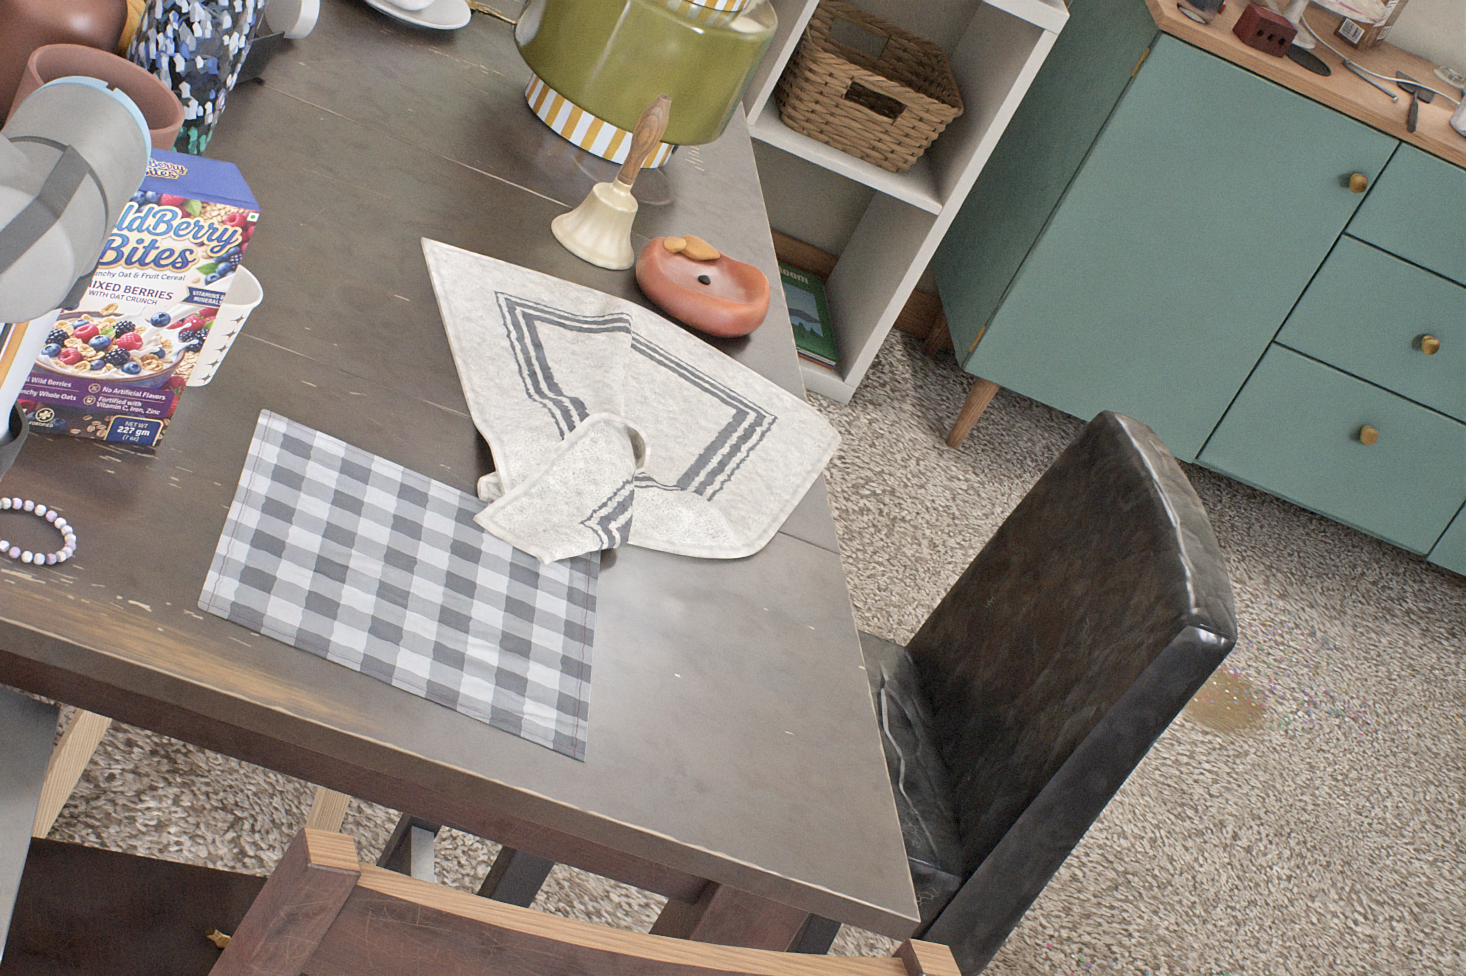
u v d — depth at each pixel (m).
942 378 5.108
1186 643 2.438
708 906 1.988
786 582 2.248
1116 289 4.677
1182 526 2.569
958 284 4.907
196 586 1.875
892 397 4.941
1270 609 4.941
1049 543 2.718
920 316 5.184
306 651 1.872
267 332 2.195
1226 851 4.170
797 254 5.103
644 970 1.556
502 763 1.870
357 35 2.748
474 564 2.055
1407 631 5.137
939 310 5.180
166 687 1.790
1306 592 5.072
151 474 1.960
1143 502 2.621
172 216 1.873
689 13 2.677
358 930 1.509
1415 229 4.651
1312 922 4.115
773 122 4.609
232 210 1.890
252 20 2.253
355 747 1.826
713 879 1.909
